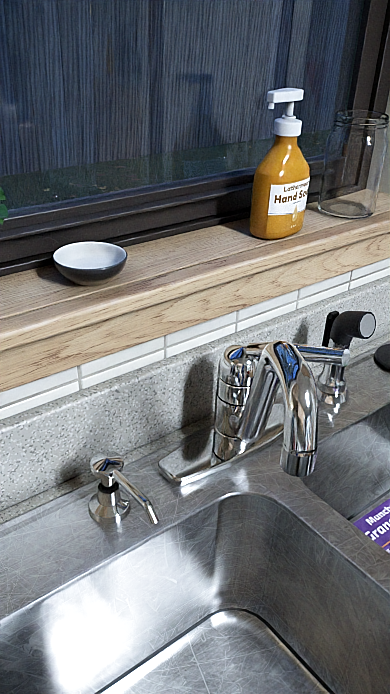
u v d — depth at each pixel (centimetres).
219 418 65.0
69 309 53.6
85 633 56.9
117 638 60.9
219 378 63.1
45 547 55.4
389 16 77.6
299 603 63.8
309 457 40.2
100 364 61.6
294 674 65.0
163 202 67.6
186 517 59.4
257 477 64.4
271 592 67.7
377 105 83.6
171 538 59.0
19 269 60.4
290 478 64.4
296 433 39.8
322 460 72.2
